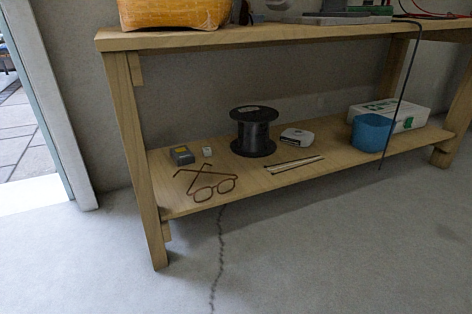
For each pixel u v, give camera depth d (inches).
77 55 29.53
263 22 31.38
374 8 33.51
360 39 41.60
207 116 39.30
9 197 37.07
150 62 32.87
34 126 60.88
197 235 30.47
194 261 27.32
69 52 29.11
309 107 46.46
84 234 30.91
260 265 26.75
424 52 52.05
